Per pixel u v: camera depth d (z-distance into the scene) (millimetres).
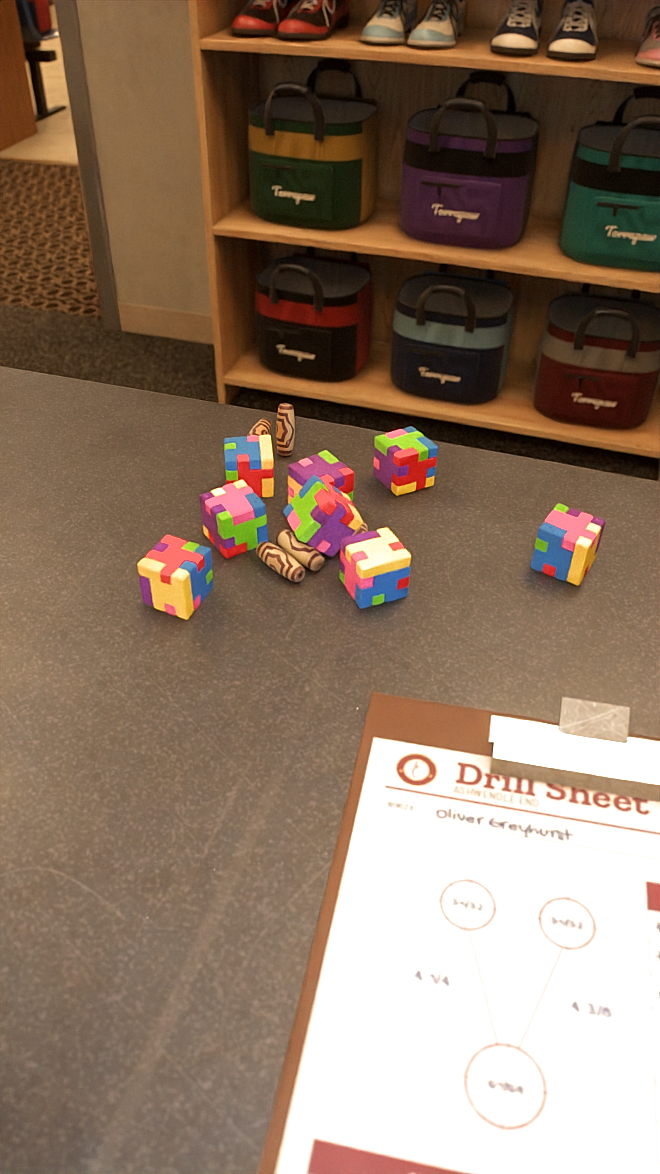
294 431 652
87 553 576
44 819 426
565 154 2182
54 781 442
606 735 444
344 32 2009
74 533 592
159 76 2380
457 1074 336
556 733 446
